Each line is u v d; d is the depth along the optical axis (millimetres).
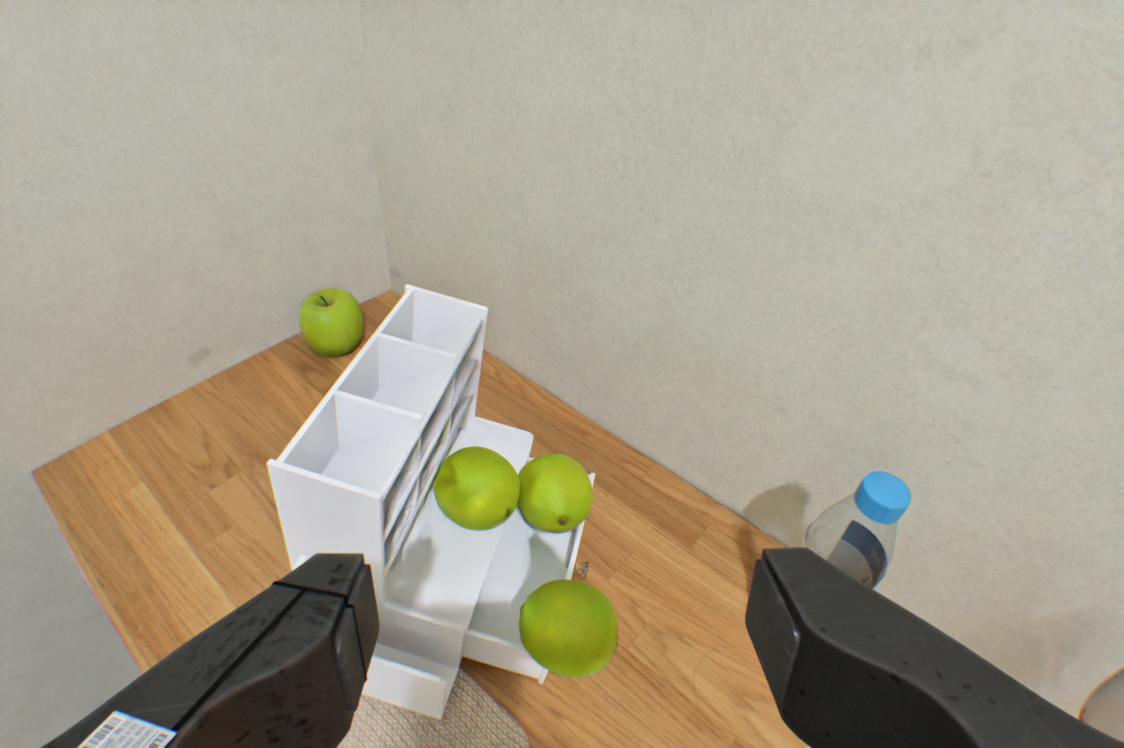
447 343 490
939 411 430
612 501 615
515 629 492
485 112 583
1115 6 257
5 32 391
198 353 676
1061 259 334
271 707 78
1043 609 440
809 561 104
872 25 342
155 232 574
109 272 556
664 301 550
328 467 414
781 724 463
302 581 95
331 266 767
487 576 522
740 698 477
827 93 379
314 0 584
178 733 66
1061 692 459
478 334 511
